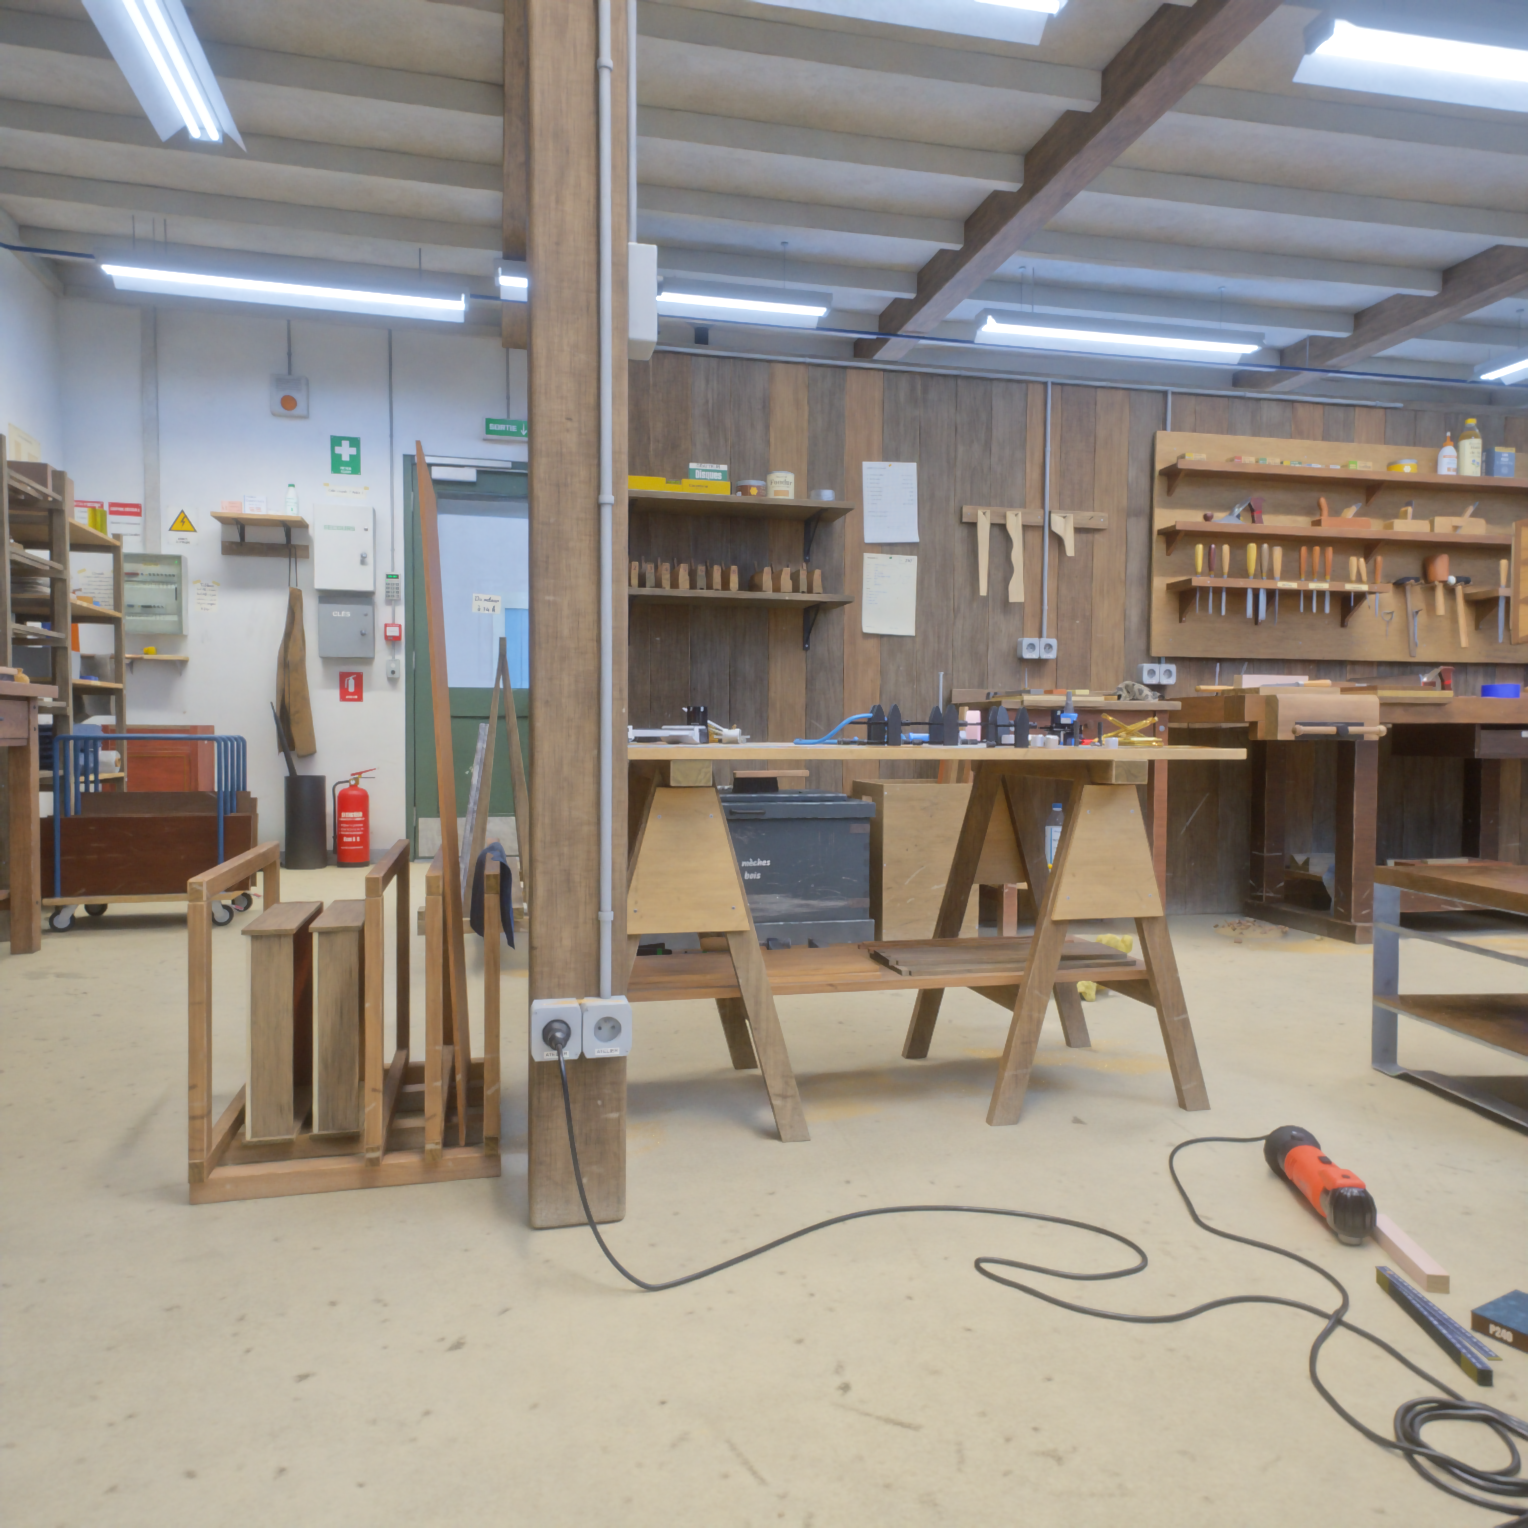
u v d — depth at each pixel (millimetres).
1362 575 4472
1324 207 4828
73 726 4729
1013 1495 1100
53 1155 1958
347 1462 1145
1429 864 4354
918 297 5628
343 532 5920
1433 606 4732
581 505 1633
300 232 5028
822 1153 1962
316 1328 1395
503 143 4120
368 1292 1481
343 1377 1291
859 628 4211
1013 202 4605
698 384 4043
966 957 2209
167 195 4873
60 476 4370
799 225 4912
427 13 3500
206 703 5918
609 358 1618
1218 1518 1074
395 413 6082
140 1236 1647
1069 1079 2392
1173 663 4514
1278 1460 1160
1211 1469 1143
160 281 5122
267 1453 1160
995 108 4184
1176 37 3524
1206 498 4477
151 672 5855
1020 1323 1411
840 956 2210
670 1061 2498
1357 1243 1639
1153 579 4438
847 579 4194
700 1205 1747
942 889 3903
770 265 5475
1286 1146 1842
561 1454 1155
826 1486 1109
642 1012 2928
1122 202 4677
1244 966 3569
